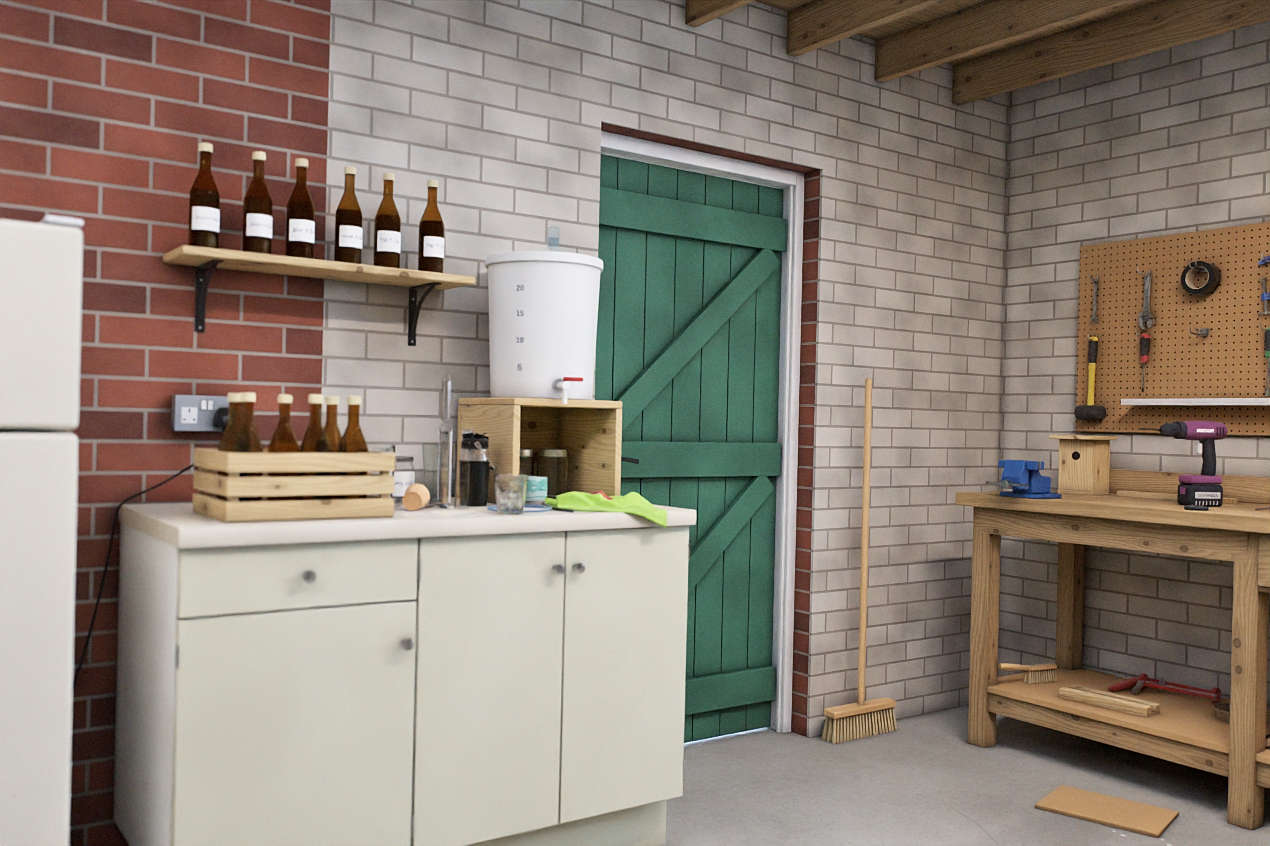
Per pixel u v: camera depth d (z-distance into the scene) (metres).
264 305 2.744
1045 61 3.949
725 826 3.010
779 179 3.882
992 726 3.834
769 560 3.963
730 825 3.018
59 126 2.471
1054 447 4.302
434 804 2.399
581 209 3.290
